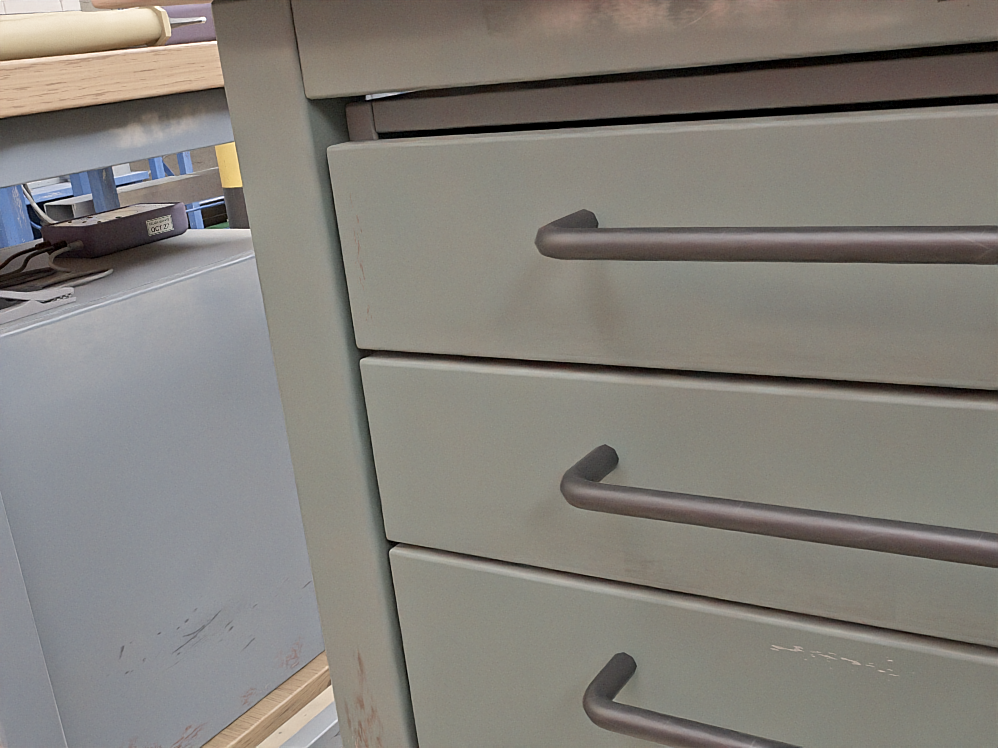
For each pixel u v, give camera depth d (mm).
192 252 965
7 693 684
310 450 473
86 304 796
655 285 368
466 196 395
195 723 899
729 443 372
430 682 482
